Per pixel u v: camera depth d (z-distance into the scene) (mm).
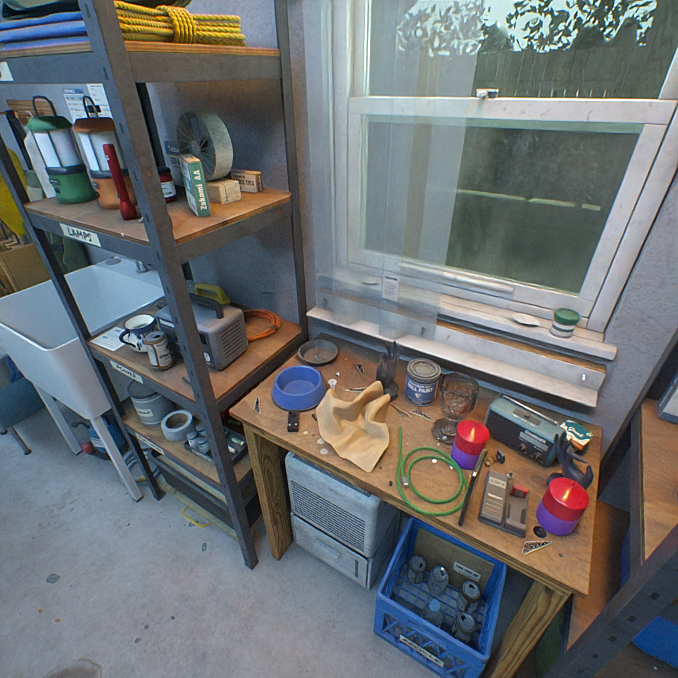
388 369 1062
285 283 1361
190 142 971
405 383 1146
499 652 1061
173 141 1108
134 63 632
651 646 741
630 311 837
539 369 974
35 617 1381
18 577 1493
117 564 1527
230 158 967
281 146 1099
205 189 882
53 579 1485
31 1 819
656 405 828
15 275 2018
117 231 838
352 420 1014
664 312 805
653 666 754
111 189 951
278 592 1437
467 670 1123
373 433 955
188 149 1017
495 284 1006
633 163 754
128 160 689
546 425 880
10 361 1762
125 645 1310
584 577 702
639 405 839
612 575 891
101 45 589
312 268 1261
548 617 813
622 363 897
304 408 1051
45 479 1855
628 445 930
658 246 757
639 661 761
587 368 910
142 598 1426
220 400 1060
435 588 1393
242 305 1462
